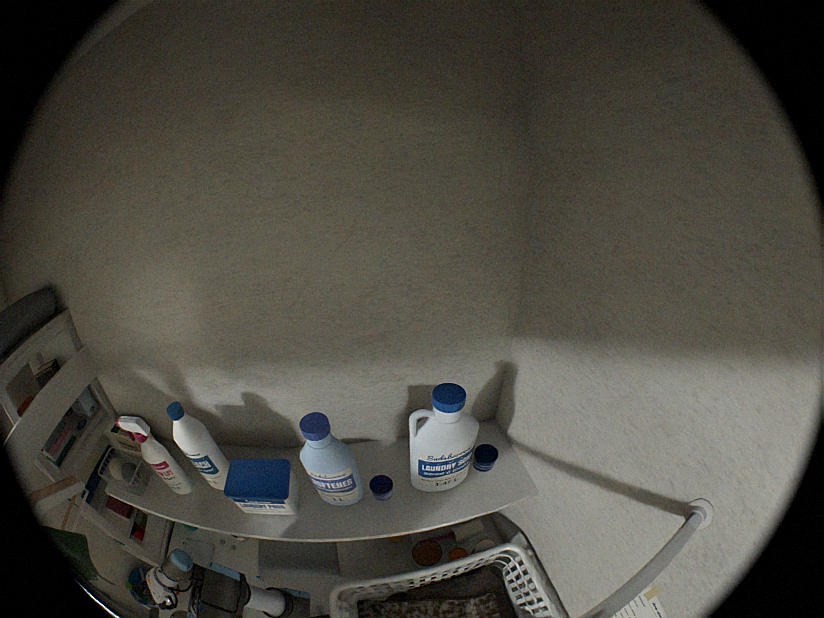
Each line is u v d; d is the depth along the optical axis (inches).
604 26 5.77
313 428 15.59
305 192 16.08
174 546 16.93
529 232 20.11
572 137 12.79
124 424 12.01
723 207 4.62
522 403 23.22
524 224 20.14
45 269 8.75
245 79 11.30
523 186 18.78
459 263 20.45
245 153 13.85
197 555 17.33
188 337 17.94
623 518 9.36
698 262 6.61
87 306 13.24
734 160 3.21
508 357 25.54
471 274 21.03
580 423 15.25
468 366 24.85
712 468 4.64
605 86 8.49
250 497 15.29
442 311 21.85
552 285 18.15
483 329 23.45
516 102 15.69
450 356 23.89
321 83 12.96
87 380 13.57
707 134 4.05
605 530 10.47
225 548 20.62
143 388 18.47
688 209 6.57
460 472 20.18
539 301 19.99
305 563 21.84
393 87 14.07
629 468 10.18
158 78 8.22
